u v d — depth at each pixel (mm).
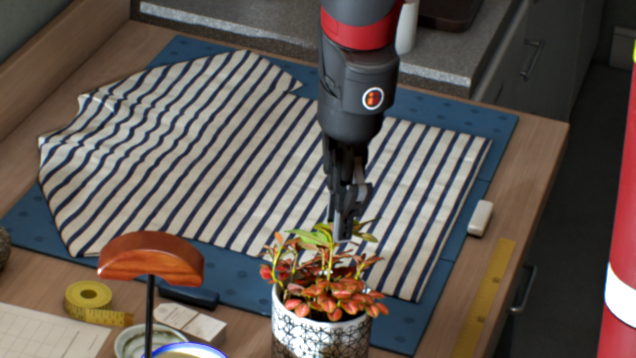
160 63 2765
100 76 2719
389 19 1764
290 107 2658
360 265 1971
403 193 2445
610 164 4855
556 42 4293
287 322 1958
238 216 2349
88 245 2248
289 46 2895
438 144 2588
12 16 2513
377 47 1777
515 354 3977
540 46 3655
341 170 1875
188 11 2943
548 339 4044
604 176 4788
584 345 4034
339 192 1886
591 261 4375
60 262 2229
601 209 4620
